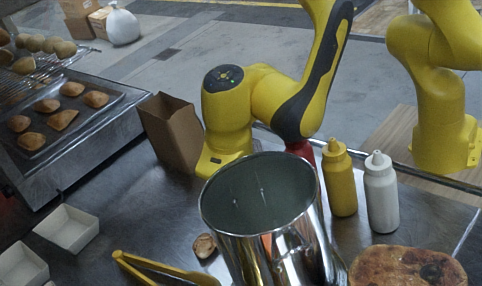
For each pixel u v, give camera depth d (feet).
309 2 2.435
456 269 2.044
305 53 11.758
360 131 8.554
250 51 12.748
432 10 2.911
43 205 3.865
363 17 12.627
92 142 4.056
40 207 3.849
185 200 3.494
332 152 2.688
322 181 3.259
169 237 3.213
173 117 3.481
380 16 12.396
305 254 2.089
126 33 15.706
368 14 12.704
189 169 3.713
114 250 3.252
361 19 12.554
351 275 2.210
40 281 3.120
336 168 2.697
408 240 2.650
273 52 12.306
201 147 3.737
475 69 3.034
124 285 2.958
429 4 2.894
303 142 2.861
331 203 2.903
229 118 2.509
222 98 2.433
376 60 10.522
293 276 2.140
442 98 3.328
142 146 4.295
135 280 2.969
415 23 3.210
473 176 3.580
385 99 9.172
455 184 3.121
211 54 13.299
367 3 13.347
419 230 2.685
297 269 2.125
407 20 3.265
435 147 3.609
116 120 4.177
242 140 2.664
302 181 2.392
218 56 13.051
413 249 2.215
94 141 4.068
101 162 4.177
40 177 3.783
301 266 2.127
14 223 3.844
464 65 3.033
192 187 3.600
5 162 3.539
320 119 2.557
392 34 3.336
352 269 2.235
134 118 4.312
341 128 8.786
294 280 2.158
